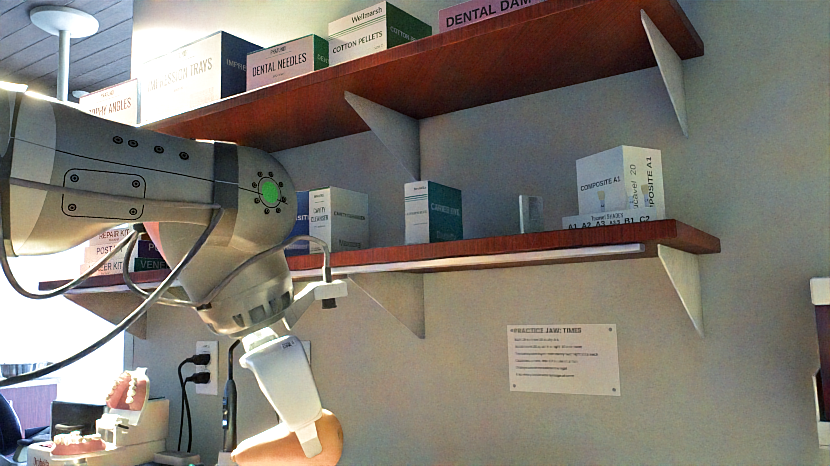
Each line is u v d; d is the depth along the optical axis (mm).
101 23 3533
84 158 532
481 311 1065
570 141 1004
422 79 966
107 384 4909
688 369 883
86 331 4814
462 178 1106
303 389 622
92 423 1439
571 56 894
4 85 532
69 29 3445
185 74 1223
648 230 683
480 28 819
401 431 1132
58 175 518
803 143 829
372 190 1213
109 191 542
